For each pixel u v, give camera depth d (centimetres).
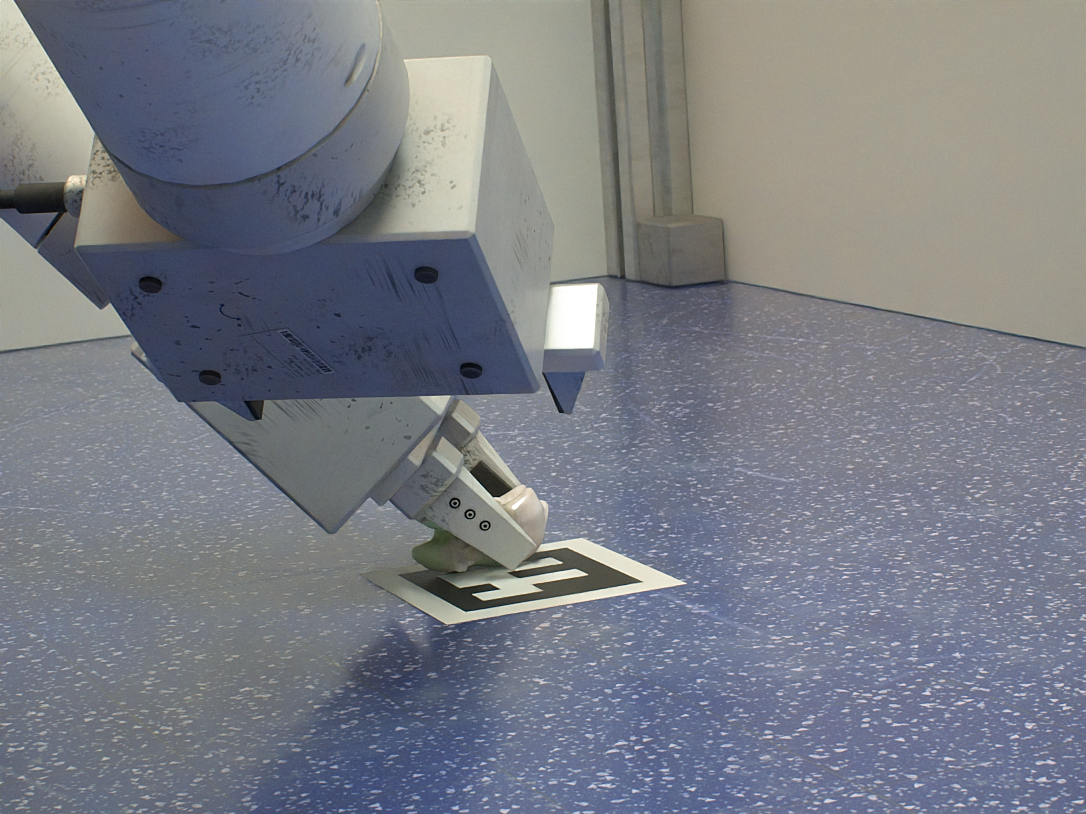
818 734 68.5
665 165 157.1
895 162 136.8
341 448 83.1
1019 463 99.6
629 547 90.5
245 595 87.4
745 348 130.4
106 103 61.1
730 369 124.7
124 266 69.2
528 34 156.5
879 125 137.7
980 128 129.3
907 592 82.0
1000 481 96.7
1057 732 67.2
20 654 81.7
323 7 60.7
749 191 151.3
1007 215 128.1
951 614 79.1
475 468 89.8
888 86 136.4
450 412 89.7
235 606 86.0
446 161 67.6
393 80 65.3
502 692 74.3
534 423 114.4
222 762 69.5
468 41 155.0
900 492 96.1
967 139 130.4
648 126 155.9
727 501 96.6
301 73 61.1
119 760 70.2
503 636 80.2
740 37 150.0
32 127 83.2
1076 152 122.3
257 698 75.3
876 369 122.0
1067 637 75.7
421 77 69.0
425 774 67.4
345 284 69.2
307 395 74.9
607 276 160.5
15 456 114.9
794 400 115.6
